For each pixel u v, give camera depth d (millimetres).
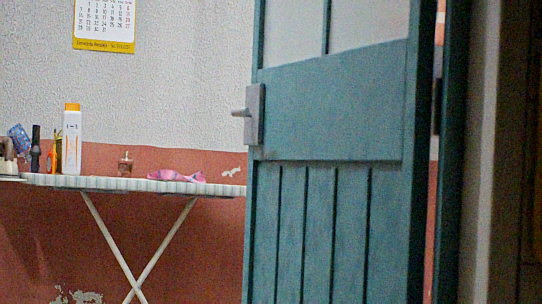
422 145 2062
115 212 5144
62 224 5080
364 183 2271
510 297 1945
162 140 5193
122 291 5167
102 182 4737
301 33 2656
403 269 2080
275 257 2752
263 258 2852
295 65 2644
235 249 5307
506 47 1926
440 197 2020
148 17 5154
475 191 1983
